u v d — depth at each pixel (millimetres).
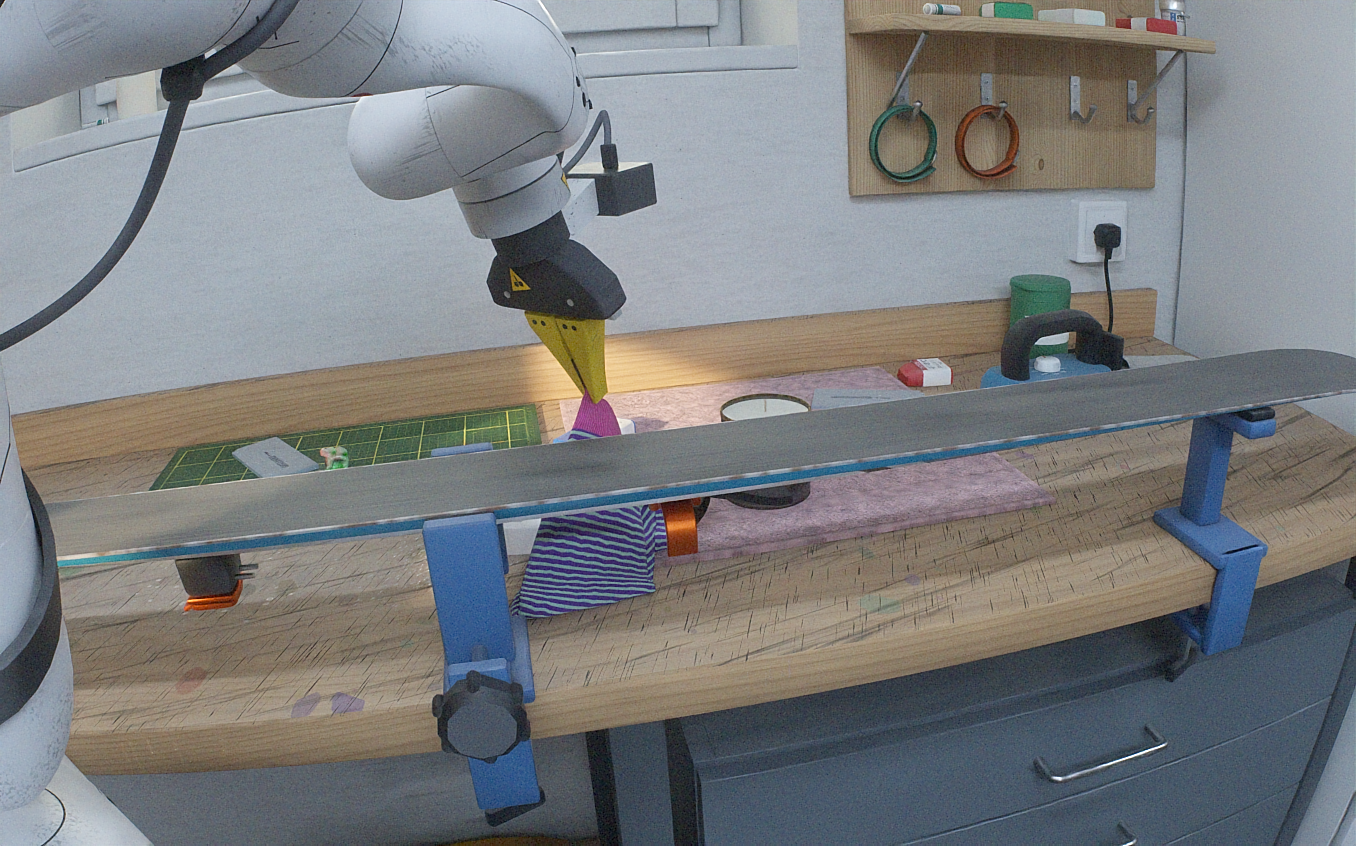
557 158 636
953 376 1179
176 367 1081
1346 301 966
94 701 597
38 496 226
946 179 1180
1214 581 713
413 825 1386
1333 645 870
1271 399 662
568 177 700
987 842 836
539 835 1438
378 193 532
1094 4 1131
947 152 1167
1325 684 893
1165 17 1081
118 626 697
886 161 1156
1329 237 978
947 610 680
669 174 1127
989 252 1244
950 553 760
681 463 616
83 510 586
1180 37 1031
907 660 668
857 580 730
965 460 921
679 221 1149
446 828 1399
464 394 1145
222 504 588
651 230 1146
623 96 1083
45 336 1026
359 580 766
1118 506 815
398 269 1100
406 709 602
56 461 1058
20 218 967
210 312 1068
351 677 635
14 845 210
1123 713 814
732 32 1321
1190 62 1178
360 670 643
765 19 1209
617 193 679
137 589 756
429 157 511
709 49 1086
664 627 684
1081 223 1230
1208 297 1245
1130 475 875
